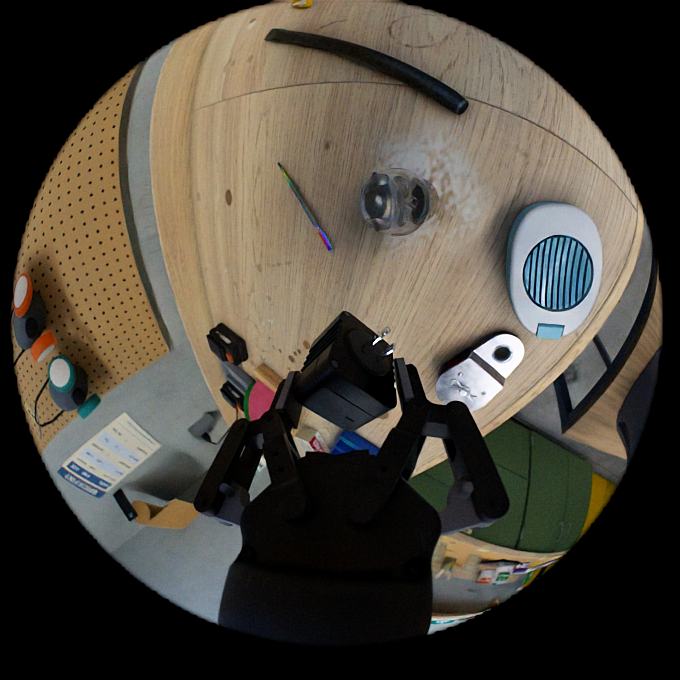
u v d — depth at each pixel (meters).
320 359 0.130
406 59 0.116
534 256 0.132
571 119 0.064
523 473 0.765
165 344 0.524
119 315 0.373
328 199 0.244
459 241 0.190
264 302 0.421
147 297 0.444
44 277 0.175
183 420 0.738
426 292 0.234
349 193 0.227
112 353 0.383
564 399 0.322
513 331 0.195
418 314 0.253
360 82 0.153
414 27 0.082
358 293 0.287
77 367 0.283
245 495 0.087
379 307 0.279
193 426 0.793
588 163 0.079
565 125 0.074
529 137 0.106
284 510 0.065
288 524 0.065
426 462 0.385
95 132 0.136
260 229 0.331
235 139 0.267
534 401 1.004
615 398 0.183
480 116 0.120
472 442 0.077
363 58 0.122
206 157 0.319
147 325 0.452
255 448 0.119
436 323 0.245
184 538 0.701
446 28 0.065
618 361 0.183
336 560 0.051
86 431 0.350
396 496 0.069
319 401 0.130
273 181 0.272
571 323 0.129
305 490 0.078
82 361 0.308
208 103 0.251
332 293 0.312
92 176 0.192
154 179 0.307
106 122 0.143
